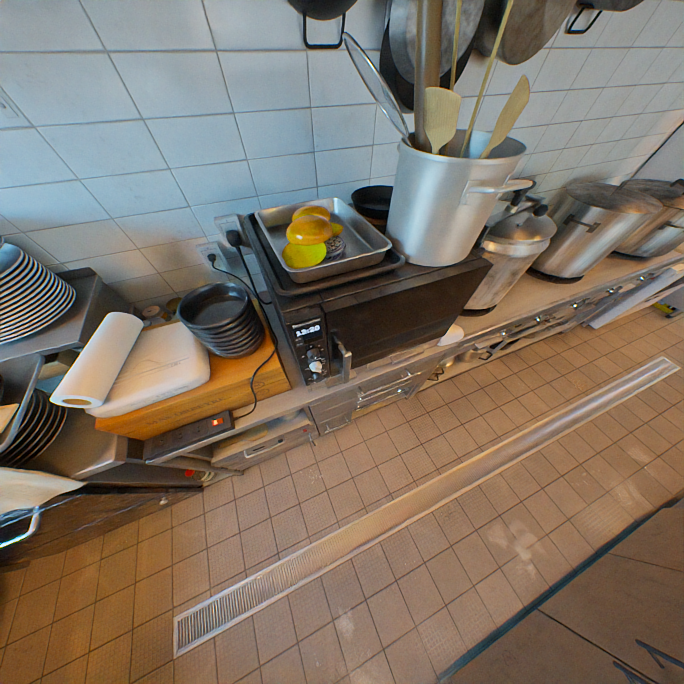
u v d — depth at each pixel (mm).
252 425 692
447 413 1475
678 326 1927
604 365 1694
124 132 526
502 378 1628
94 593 993
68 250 655
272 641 914
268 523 1137
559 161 1109
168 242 737
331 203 636
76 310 629
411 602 978
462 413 1475
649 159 1373
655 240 1073
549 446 1355
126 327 545
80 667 876
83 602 977
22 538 573
